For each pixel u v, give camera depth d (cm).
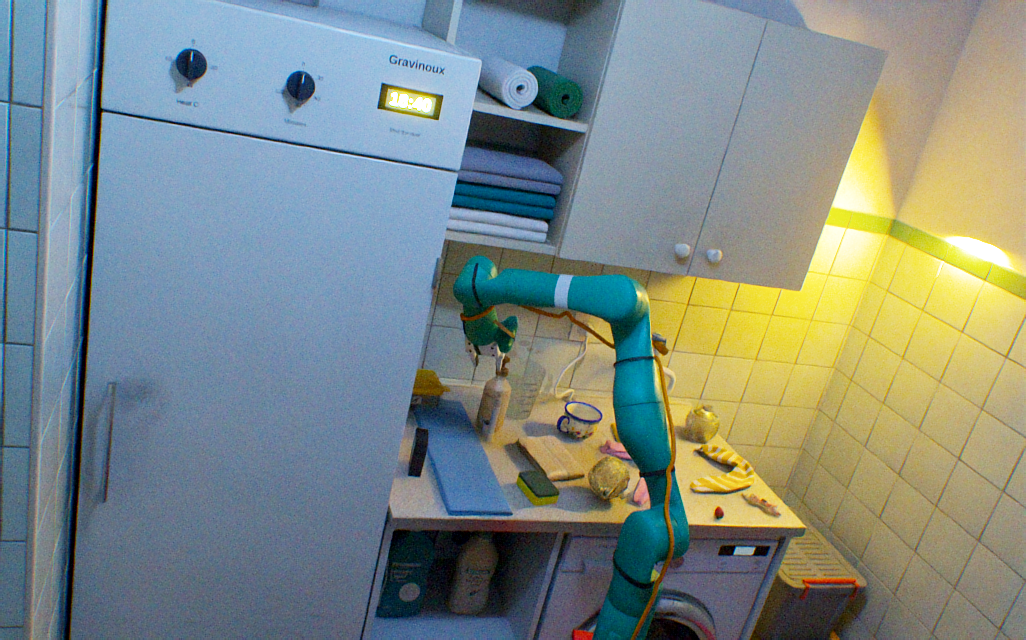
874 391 259.9
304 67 136.9
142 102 132.2
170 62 131.1
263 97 137.0
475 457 202.4
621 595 148.8
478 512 181.9
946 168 244.0
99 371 147.3
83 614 165.4
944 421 234.8
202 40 131.1
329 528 173.8
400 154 147.0
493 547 209.1
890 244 260.0
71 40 105.7
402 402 167.0
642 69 185.3
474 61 144.4
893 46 236.2
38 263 104.8
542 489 191.9
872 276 265.6
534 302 161.6
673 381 253.1
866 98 204.4
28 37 95.1
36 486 116.2
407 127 145.5
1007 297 220.5
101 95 130.4
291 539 172.2
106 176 135.1
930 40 238.8
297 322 154.1
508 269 165.6
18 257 104.0
